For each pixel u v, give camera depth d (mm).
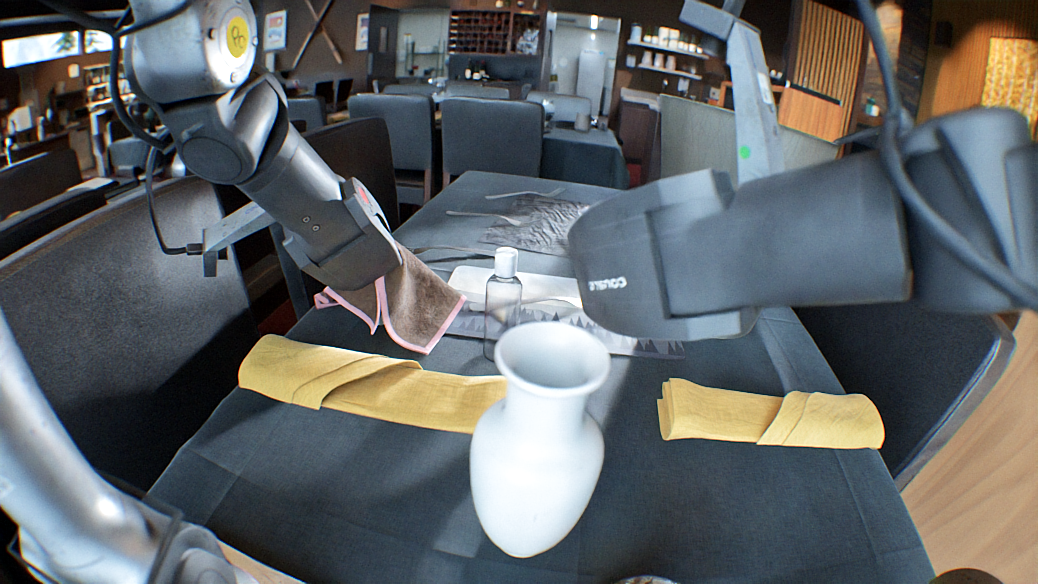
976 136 74
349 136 816
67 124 3867
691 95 5389
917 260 110
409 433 362
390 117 1804
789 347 536
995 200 72
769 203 158
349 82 5703
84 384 270
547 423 193
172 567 101
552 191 1094
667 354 504
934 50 2258
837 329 607
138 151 2176
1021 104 1352
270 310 1091
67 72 3756
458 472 330
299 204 294
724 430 354
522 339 213
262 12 5409
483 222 846
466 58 5595
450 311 535
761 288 170
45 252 230
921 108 2621
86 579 71
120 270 331
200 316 467
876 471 320
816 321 681
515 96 5473
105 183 910
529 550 235
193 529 123
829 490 309
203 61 150
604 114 11491
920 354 394
